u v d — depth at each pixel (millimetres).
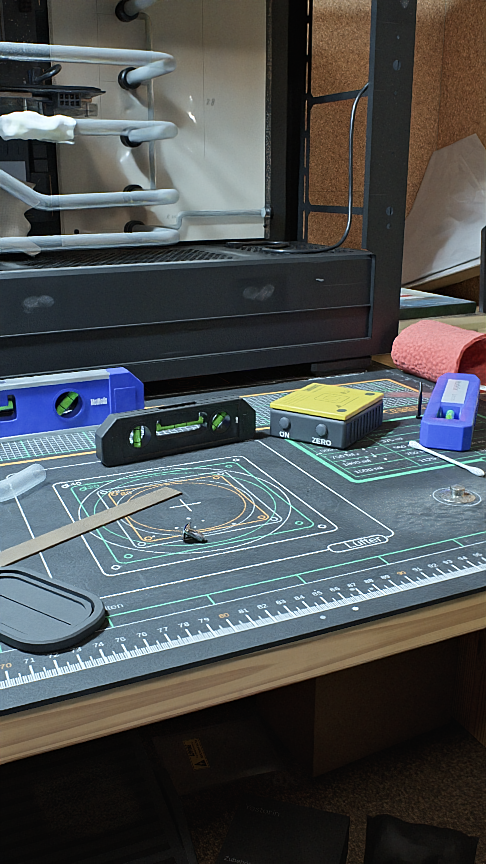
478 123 1220
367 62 1223
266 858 1027
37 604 364
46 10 755
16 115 617
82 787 1138
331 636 360
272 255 774
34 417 605
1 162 761
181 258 745
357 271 780
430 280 1183
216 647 336
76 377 610
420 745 1339
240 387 758
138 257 756
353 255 777
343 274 773
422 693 1334
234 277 721
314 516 468
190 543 433
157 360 706
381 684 1278
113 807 1110
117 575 398
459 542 433
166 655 331
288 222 978
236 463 555
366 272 785
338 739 1269
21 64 752
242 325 739
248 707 1441
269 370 826
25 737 309
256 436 614
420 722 1356
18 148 764
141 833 1074
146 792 1134
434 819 1180
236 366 741
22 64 752
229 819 1184
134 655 331
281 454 573
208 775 1261
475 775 1268
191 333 718
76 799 1116
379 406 624
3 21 727
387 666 1272
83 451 581
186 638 343
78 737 319
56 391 607
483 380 766
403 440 603
